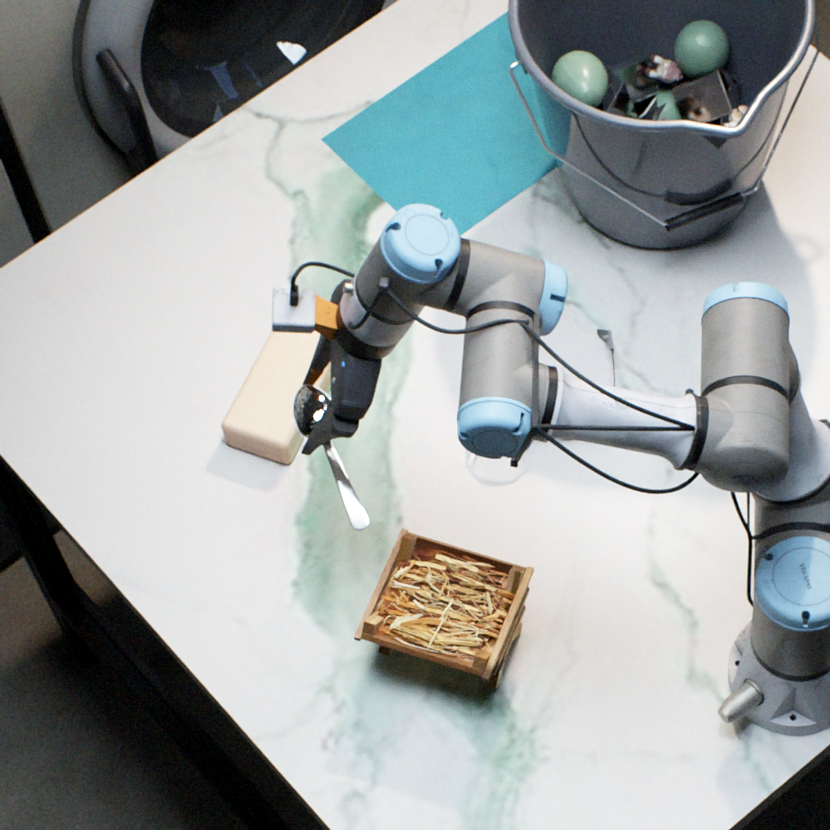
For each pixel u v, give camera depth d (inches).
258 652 88.83
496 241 97.42
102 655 113.31
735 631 88.38
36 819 118.76
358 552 90.70
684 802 85.19
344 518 91.44
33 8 97.79
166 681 122.14
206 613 89.72
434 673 88.09
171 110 107.10
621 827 84.83
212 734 120.58
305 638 89.02
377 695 87.76
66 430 93.92
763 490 74.96
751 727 86.48
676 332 94.89
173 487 92.45
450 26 103.03
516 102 100.85
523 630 88.79
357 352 76.71
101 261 97.81
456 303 73.24
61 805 119.06
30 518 109.53
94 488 92.58
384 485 92.07
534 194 98.49
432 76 101.73
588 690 87.48
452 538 90.81
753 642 83.76
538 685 87.67
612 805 85.25
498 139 99.94
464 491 91.79
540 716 87.06
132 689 112.37
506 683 87.76
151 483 92.58
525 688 87.63
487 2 103.60
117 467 93.00
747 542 90.17
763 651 83.01
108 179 108.96
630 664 87.92
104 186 109.12
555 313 73.88
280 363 93.10
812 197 97.80
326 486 92.17
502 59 102.01
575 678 87.74
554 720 86.96
